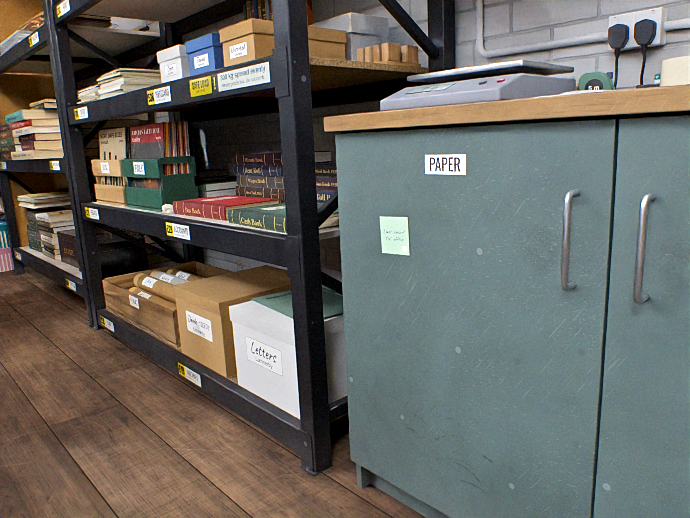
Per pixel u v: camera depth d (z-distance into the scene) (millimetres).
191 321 1909
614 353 794
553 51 1390
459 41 1590
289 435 1485
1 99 3749
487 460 1007
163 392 1927
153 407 1818
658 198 713
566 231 780
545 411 897
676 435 748
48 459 1527
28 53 2749
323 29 1537
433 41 1556
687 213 691
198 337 1890
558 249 830
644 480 793
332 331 1528
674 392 741
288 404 1529
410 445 1156
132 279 2699
